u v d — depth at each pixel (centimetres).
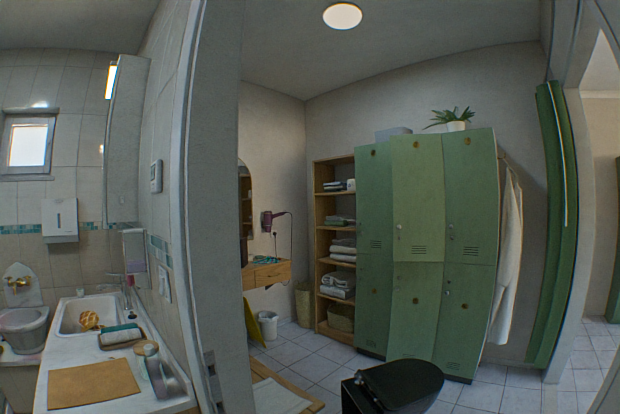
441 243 148.6
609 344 79.3
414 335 158.0
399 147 157.3
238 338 49.3
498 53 135.4
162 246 55.5
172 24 60.9
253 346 220.8
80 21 92.9
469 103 162.8
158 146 57.6
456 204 141.5
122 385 48.1
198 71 42.7
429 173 150.4
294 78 236.7
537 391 90.8
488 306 123.7
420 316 156.2
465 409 106.4
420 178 152.9
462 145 136.0
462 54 158.9
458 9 109.8
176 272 46.6
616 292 103.8
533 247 131.8
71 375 43.6
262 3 124.9
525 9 82.4
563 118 91.8
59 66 111.8
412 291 160.1
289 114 279.6
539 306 117.6
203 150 44.6
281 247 272.0
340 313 255.6
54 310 116.6
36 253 111.0
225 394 45.9
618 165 111.8
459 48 155.1
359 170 194.9
